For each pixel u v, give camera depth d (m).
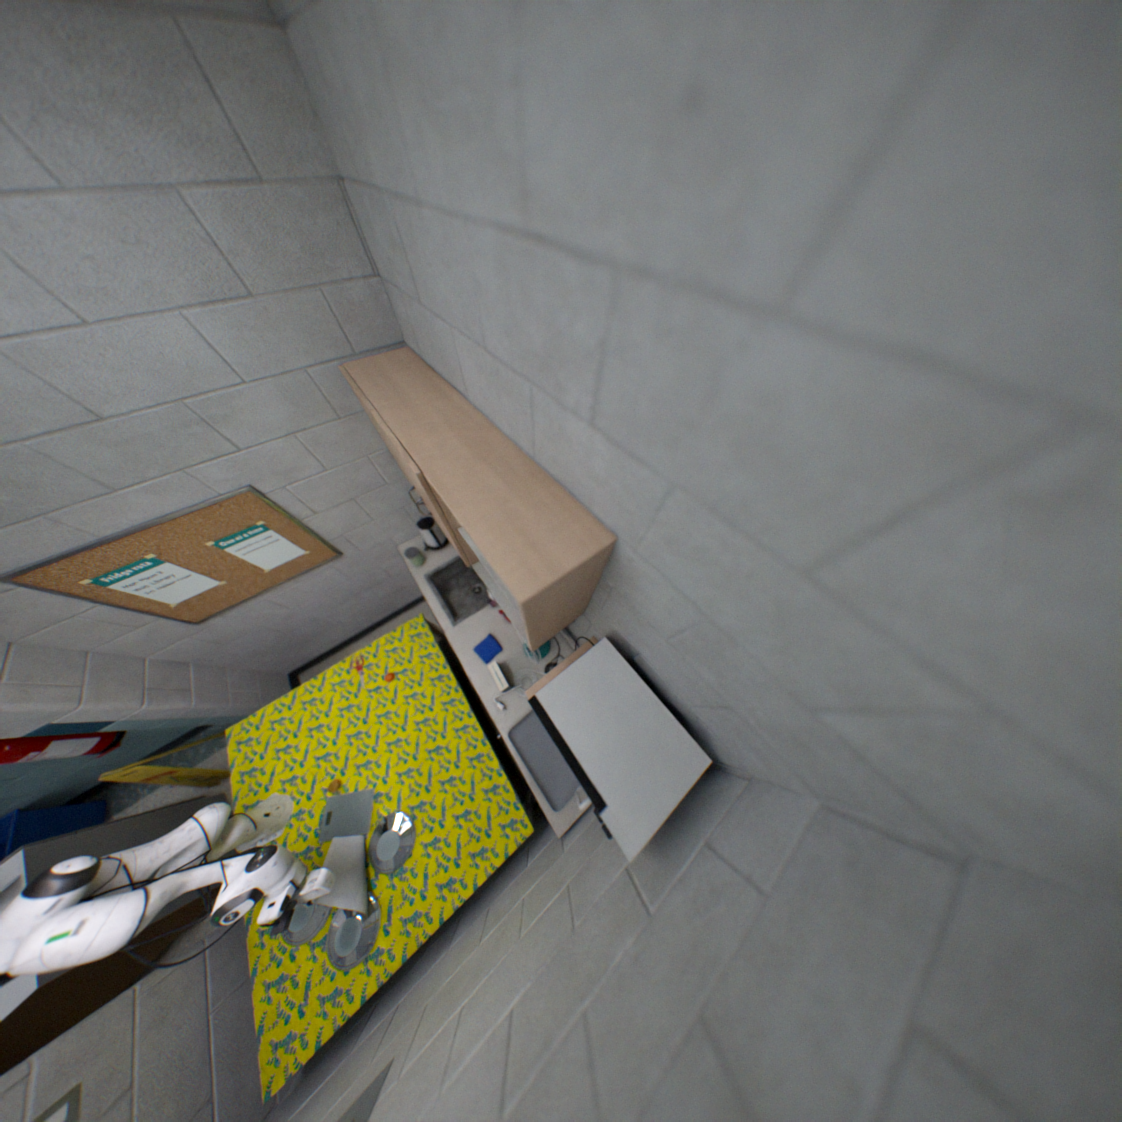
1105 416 0.147
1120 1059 0.203
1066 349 0.145
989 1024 0.246
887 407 0.203
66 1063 0.717
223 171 0.662
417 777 1.284
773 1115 0.283
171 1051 0.852
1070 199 0.127
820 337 0.213
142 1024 0.836
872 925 0.342
